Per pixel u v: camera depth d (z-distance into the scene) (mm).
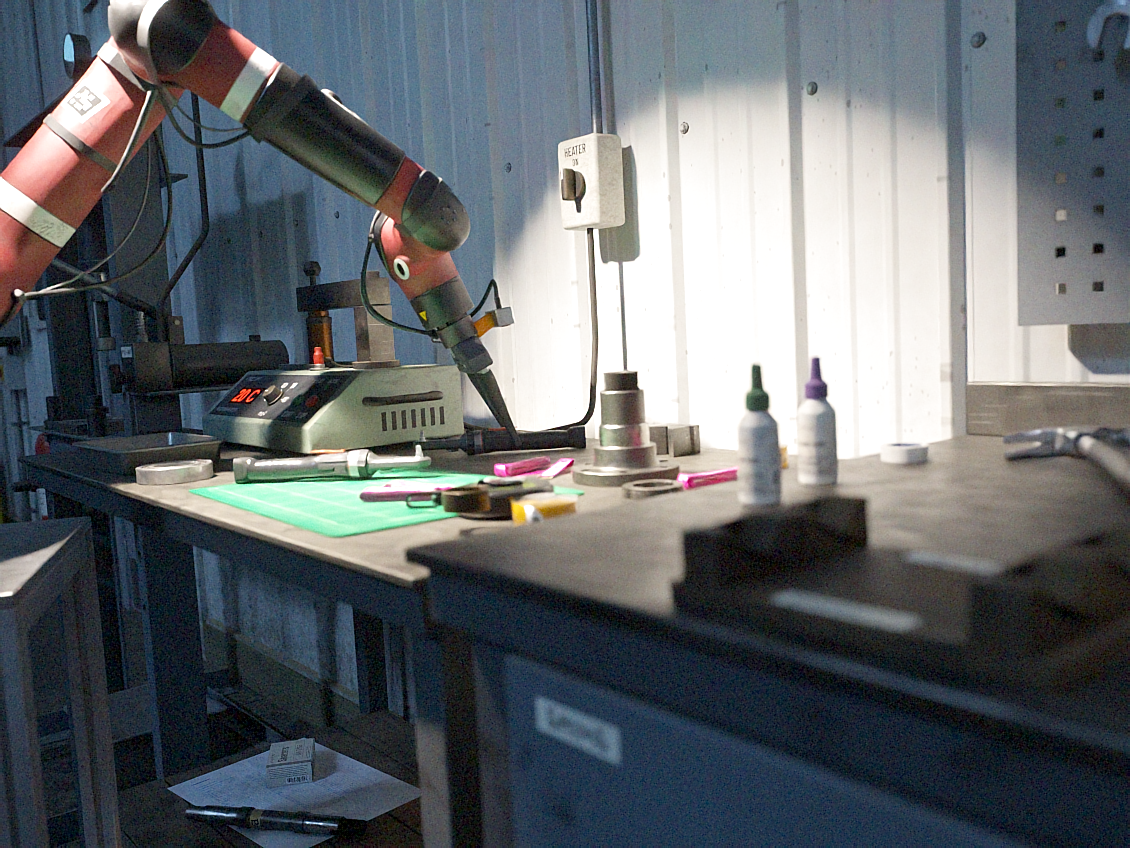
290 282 2608
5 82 4803
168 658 2321
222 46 1195
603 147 1577
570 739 605
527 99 1810
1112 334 1083
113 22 1177
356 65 2269
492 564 637
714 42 1464
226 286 2961
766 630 474
